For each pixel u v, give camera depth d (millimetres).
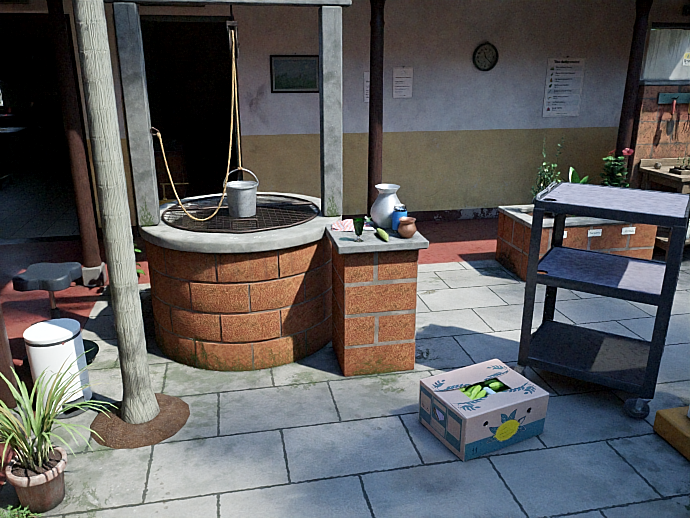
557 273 3024
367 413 2998
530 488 2471
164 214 3627
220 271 3202
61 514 2329
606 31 6327
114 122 2462
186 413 2976
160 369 3425
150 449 2719
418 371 3403
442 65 6085
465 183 6547
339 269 3260
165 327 3500
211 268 3202
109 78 2408
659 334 2760
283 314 3370
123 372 2799
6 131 7957
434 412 2792
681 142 5339
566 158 6702
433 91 6151
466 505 2377
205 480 2518
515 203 6749
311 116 5977
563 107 6490
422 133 6268
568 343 3315
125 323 2709
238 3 3138
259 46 5670
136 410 2838
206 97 10230
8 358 2703
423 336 3836
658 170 5146
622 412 3006
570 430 2860
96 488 2471
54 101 9778
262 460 2645
